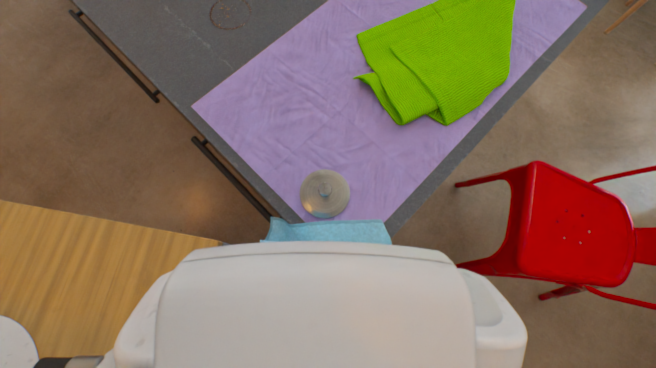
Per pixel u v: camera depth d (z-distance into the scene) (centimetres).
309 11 52.1
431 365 5.6
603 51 163.4
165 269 35.7
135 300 34.7
